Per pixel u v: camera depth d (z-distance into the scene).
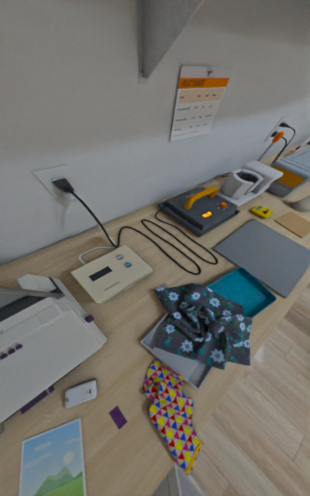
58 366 0.261
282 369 1.039
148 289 0.410
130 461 0.249
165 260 0.465
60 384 0.290
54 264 0.421
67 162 0.285
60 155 0.268
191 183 0.668
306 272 0.495
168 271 0.445
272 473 0.784
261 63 0.350
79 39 0.176
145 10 0.182
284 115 0.635
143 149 0.362
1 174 0.242
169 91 0.284
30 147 0.234
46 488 0.226
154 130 0.336
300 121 0.797
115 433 0.264
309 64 0.451
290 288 0.444
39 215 0.349
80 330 0.294
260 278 0.452
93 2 0.161
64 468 0.237
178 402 0.279
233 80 0.345
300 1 0.284
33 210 0.329
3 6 0.137
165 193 0.608
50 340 0.280
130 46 0.205
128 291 0.401
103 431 0.264
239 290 0.434
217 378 0.320
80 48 0.182
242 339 0.343
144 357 0.327
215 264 0.471
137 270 0.373
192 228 0.514
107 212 0.491
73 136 0.255
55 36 0.165
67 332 0.290
